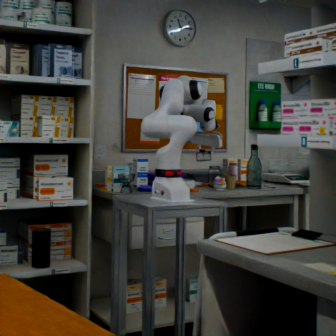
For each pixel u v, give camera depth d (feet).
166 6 11.796
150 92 11.551
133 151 11.333
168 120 7.771
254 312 5.661
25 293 4.931
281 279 4.317
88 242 9.412
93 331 4.018
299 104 5.622
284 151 13.330
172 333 10.766
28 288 5.090
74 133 10.109
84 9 9.803
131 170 10.920
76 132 10.018
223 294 5.475
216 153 12.398
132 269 11.370
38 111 9.652
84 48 9.759
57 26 9.172
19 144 10.225
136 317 9.799
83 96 9.748
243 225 12.460
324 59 4.943
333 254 4.832
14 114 9.905
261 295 5.706
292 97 13.463
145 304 7.064
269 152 13.106
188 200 7.553
